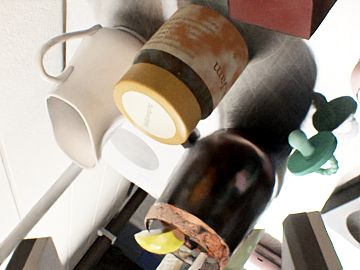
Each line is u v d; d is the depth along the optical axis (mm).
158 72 321
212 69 332
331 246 103
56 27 547
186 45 330
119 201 2316
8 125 600
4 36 461
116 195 2058
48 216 1131
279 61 362
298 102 384
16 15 457
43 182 907
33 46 527
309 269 98
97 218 1974
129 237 4125
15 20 461
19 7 452
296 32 263
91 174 1274
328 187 447
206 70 329
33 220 465
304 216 114
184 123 323
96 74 406
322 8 260
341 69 334
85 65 410
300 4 248
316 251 102
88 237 2113
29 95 599
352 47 315
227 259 403
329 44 324
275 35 345
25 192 844
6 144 632
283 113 405
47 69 598
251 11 270
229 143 417
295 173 376
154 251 428
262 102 410
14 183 762
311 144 379
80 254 2257
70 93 399
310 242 105
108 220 2401
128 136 570
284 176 476
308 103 378
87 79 404
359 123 363
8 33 464
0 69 494
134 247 4276
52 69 612
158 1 389
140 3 404
